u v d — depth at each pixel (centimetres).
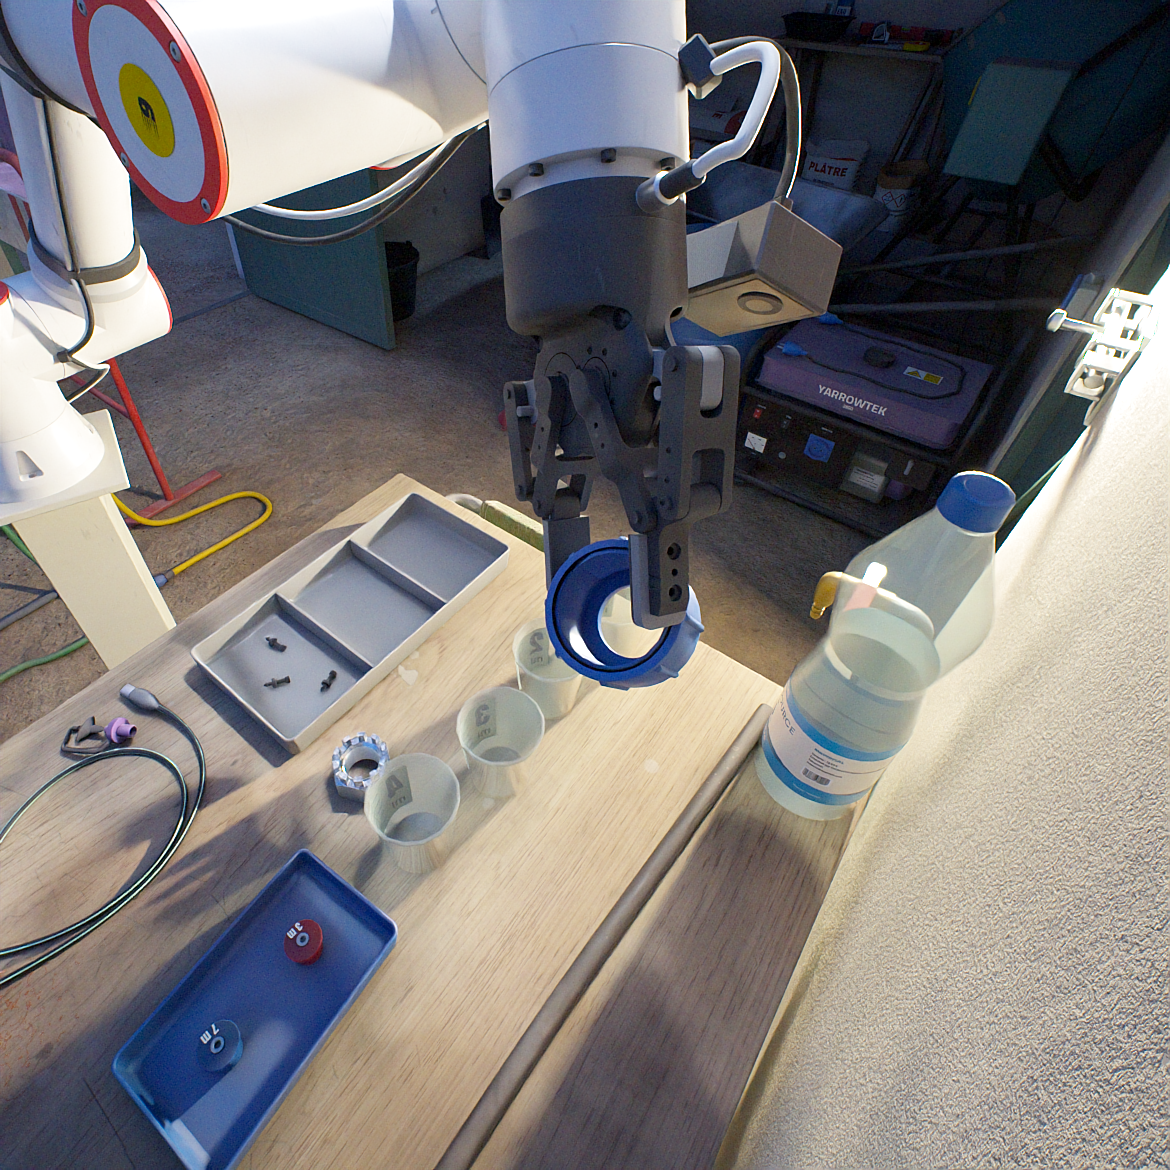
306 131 26.6
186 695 64.0
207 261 343.0
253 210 279.7
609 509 209.3
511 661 67.0
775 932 49.8
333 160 29.0
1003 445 159.0
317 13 26.0
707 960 48.5
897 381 183.5
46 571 89.1
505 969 48.0
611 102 24.0
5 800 56.6
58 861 53.1
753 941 49.4
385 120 29.6
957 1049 24.7
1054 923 22.8
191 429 238.3
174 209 27.9
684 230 26.8
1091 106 223.4
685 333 202.7
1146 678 25.9
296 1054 44.3
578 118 24.2
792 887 52.1
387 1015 46.0
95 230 69.4
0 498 79.5
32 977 47.6
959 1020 25.7
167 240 362.7
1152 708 24.3
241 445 231.7
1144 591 30.7
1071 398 131.3
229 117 23.9
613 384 26.4
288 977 47.3
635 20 23.9
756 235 28.6
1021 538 68.1
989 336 290.9
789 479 220.3
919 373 186.5
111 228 70.4
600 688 64.9
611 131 24.2
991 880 29.6
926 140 343.6
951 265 267.5
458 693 64.4
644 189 24.3
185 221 27.9
